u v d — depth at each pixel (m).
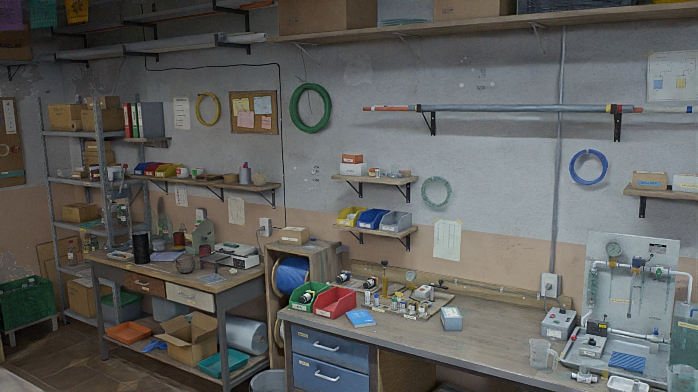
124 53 3.584
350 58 2.953
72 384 3.499
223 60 3.469
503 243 2.656
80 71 4.357
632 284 1.994
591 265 2.253
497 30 2.498
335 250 3.131
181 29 3.633
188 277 3.142
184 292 3.126
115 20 3.650
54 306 4.290
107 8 4.033
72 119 4.008
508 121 2.542
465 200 2.727
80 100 4.394
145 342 3.655
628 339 2.203
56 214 4.583
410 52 2.755
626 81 2.241
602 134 2.328
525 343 2.239
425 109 2.587
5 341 4.058
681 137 2.165
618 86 2.261
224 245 3.352
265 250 3.131
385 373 2.443
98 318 3.751
